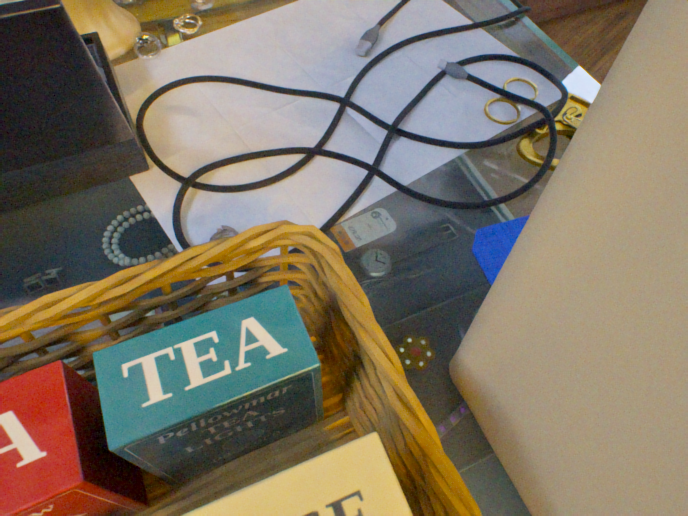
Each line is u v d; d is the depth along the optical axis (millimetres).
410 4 481
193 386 188
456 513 181
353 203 345
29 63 230
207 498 241
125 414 182
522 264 176
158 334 199
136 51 420
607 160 126
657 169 115
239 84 408
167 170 351
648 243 124
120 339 251
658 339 132
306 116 393
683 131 106
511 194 350
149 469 209
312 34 450
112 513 217
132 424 180
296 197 349
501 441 249
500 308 201
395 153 375
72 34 224
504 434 243
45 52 228
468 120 397
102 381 188
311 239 244
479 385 251
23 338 225
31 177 320
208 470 248
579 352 165
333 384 273
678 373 130
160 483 244
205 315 204
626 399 152
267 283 271
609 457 170
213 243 241
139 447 184
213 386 188
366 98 407
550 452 207
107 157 332
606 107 120
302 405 226
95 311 230
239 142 376
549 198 151
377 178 361
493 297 204
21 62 228
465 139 385
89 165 331
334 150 375
